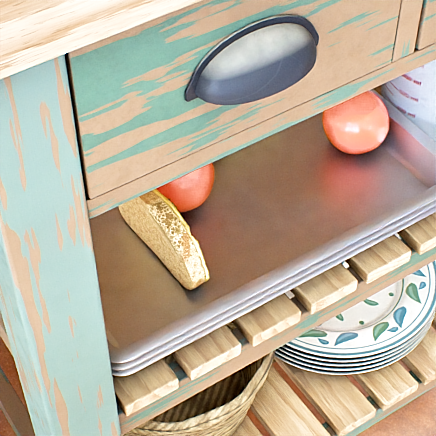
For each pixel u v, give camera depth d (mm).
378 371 1198
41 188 598
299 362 1168
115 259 915
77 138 599
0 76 487
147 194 885
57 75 547
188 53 597
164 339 820
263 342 910
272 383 1188
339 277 925
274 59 612
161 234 875
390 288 1230
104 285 895
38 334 690
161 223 863
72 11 486
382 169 990
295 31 624
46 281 657
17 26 473
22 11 469
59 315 689
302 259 876
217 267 908
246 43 609
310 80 681
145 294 888
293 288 924
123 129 608
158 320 868
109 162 620
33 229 617
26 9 470
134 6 506
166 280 898
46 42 489
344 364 1156
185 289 891
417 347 1221
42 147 576
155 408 876
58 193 609
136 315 872
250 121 673
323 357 1152
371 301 1217
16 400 1193
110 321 868
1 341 1403
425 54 742
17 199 592
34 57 491
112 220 947
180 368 878
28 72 534
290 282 873
